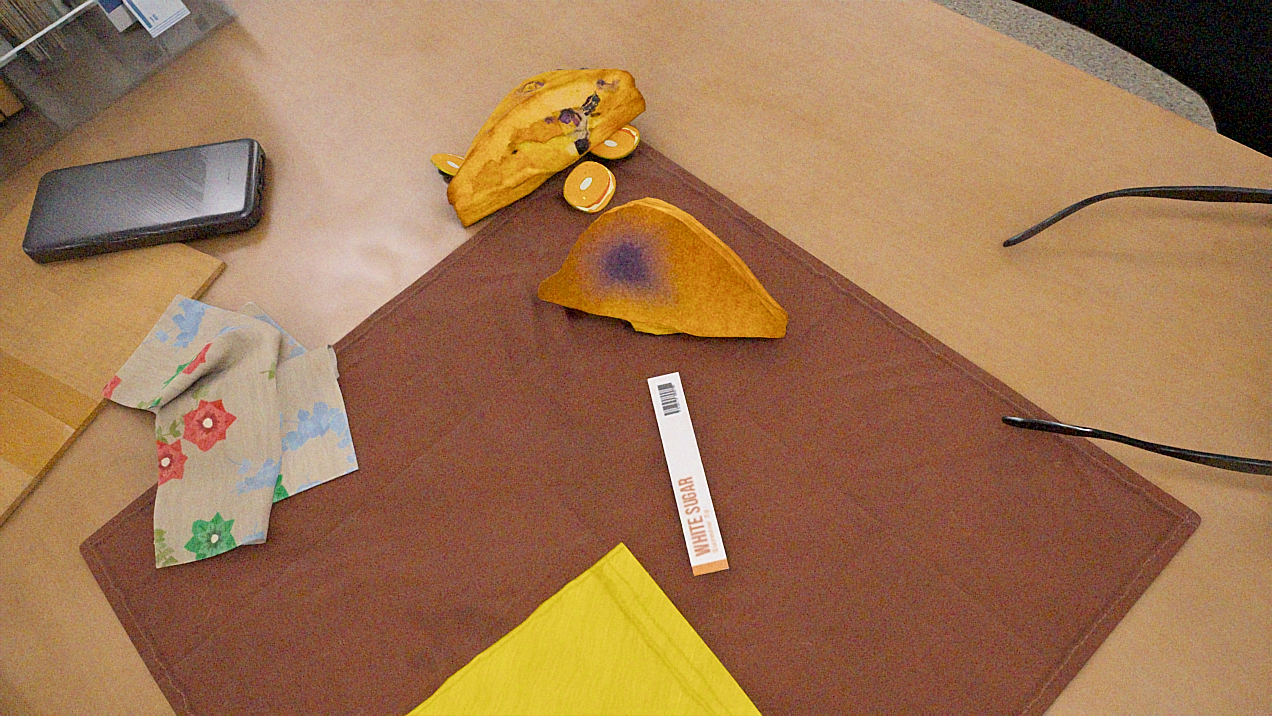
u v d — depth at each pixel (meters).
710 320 0.426
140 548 0.432
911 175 0.476
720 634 0.368
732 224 0.477
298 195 0.540
